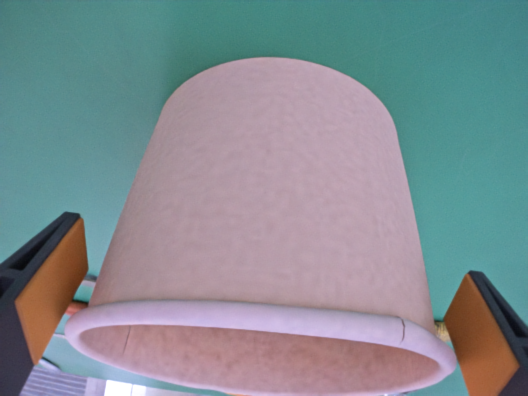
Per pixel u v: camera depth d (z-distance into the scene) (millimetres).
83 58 110
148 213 87
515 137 122
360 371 133
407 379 114
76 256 91
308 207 80
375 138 101
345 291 72
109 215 189
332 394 137
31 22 99
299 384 143
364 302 73
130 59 110
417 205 161
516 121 116
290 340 151
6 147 148
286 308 64
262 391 144
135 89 120
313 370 144
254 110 95
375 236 82
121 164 154
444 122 121
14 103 127
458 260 201
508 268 205
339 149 91
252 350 151
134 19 98
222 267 72
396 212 92
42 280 75
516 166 134
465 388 588
